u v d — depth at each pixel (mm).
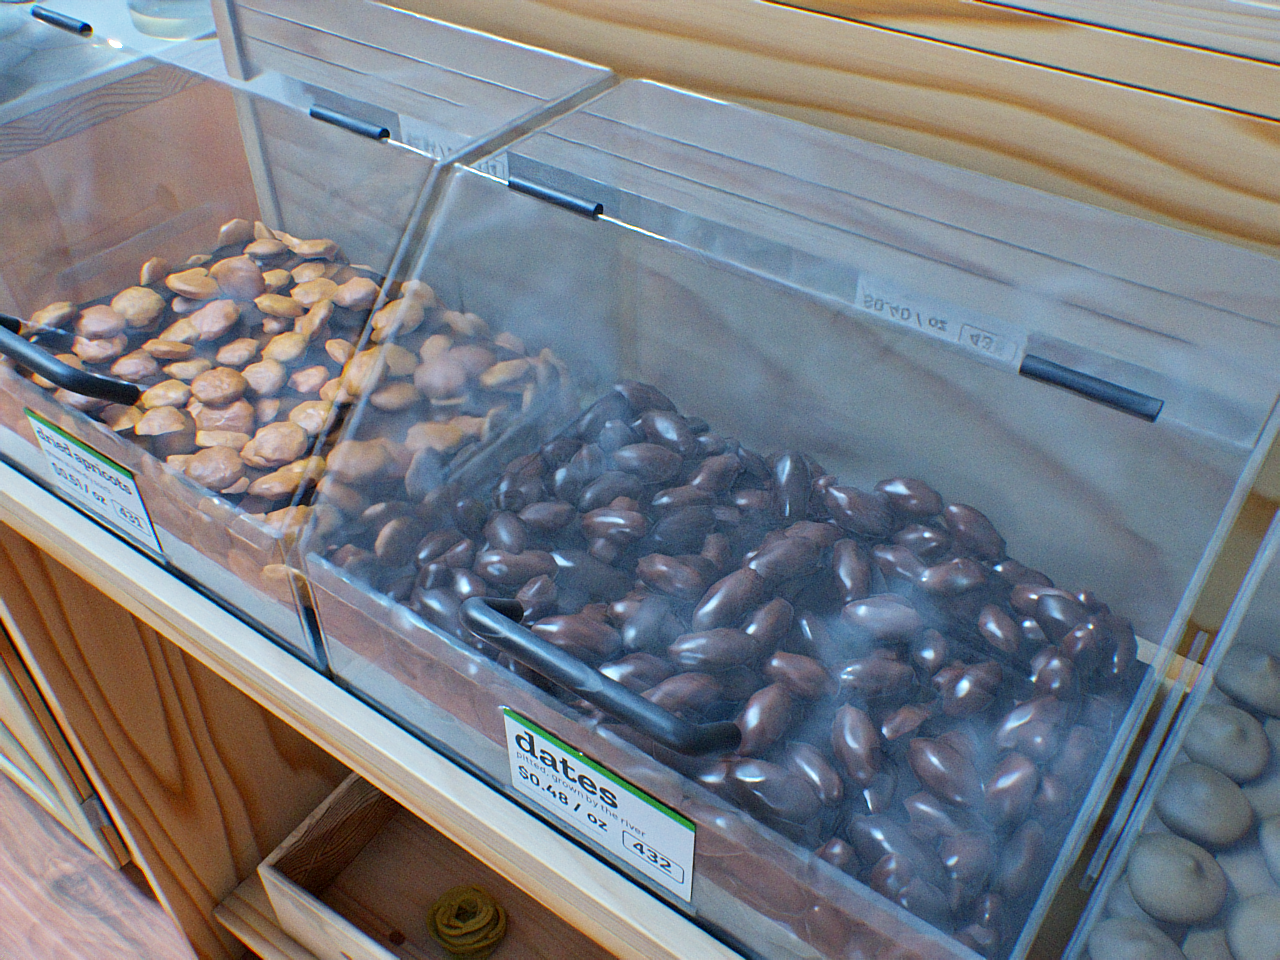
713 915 412
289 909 961
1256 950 380
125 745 864
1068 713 453
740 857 407
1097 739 465
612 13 529
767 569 491
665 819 392
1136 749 499
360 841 1060
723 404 628
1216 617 399
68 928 1128
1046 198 454
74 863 1180
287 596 487
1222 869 402
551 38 559
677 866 406
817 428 596
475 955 985
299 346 621
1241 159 403
